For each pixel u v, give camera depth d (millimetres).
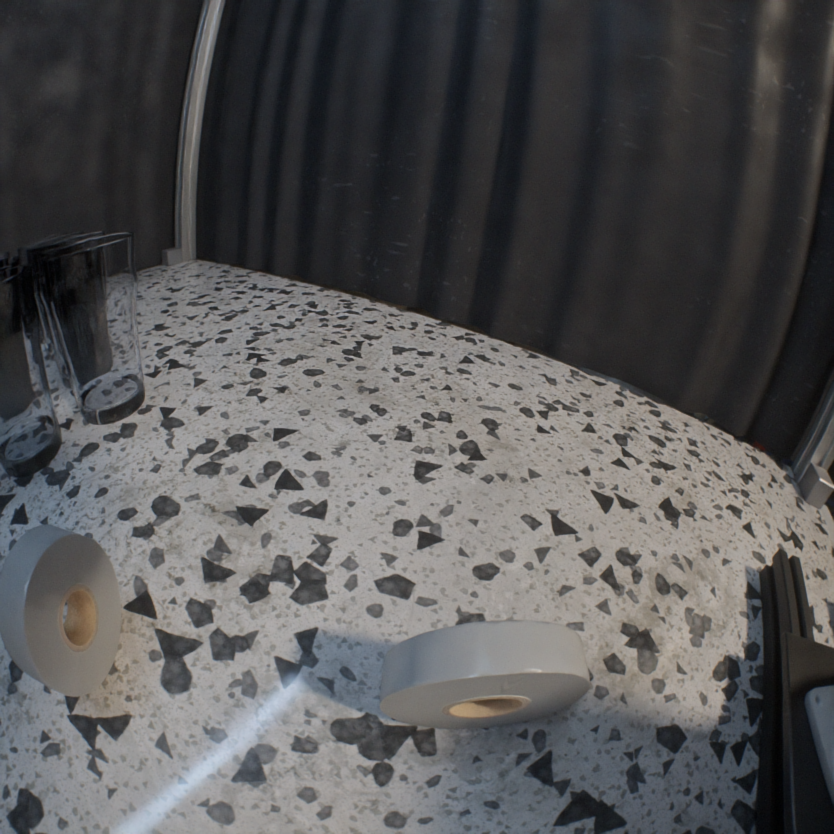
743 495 289
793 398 328
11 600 74
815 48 121
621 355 458
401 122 464
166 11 388
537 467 302
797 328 305
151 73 478
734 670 140
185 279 658
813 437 300
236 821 79
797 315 299
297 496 248
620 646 170
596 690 148
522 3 289
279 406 332
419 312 3117
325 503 246
